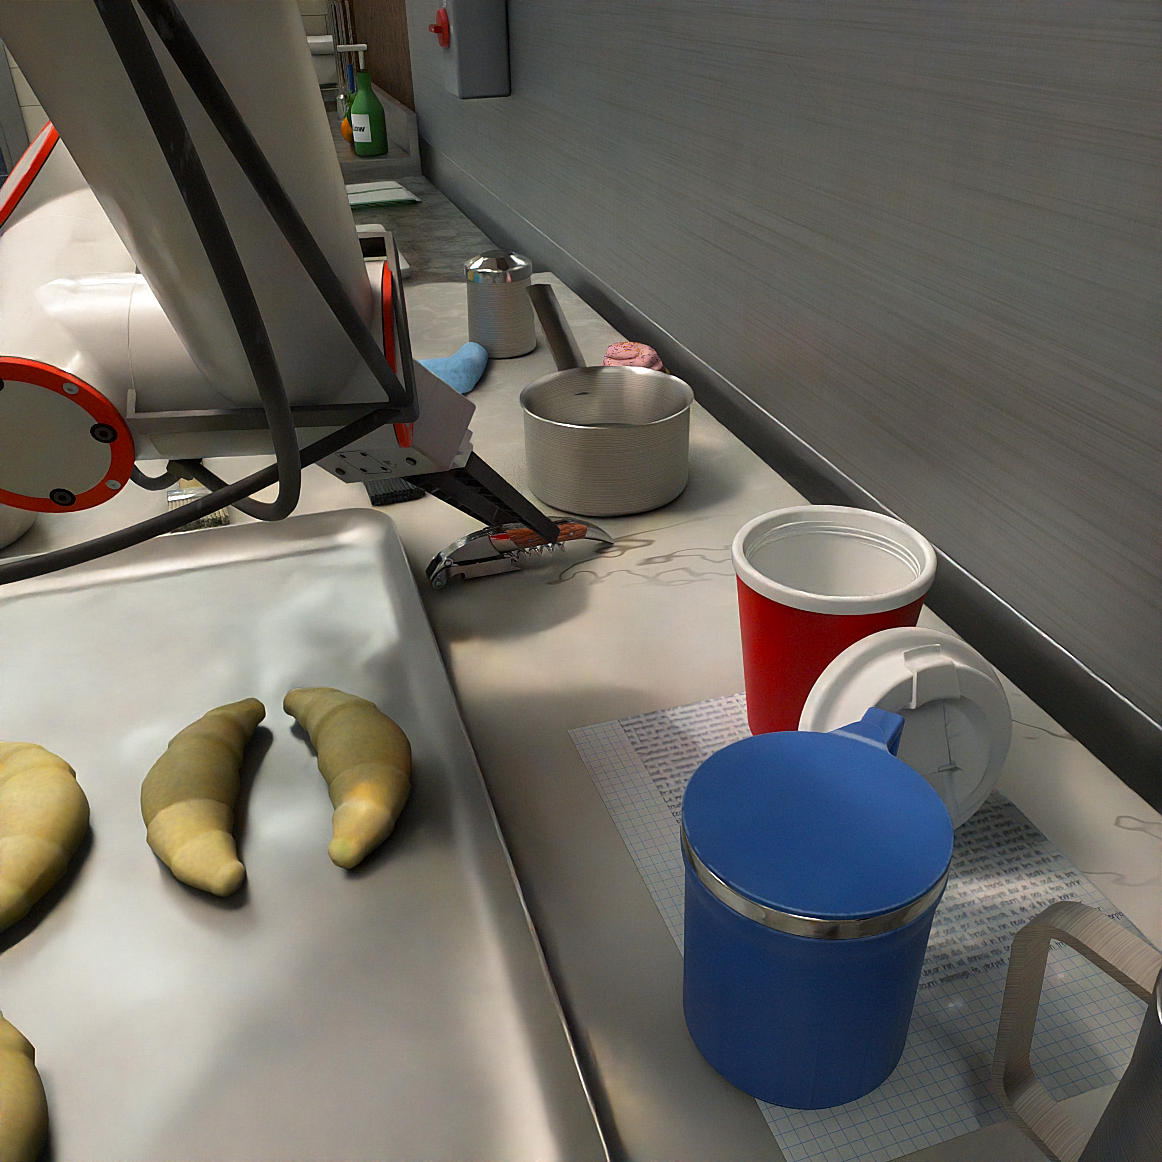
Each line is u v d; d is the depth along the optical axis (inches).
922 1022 15.75
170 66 10.37
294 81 11.78
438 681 22.37
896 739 16.25
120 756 21.35
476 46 56.63
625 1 40.18
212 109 9.92
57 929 17.56
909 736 17.95
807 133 29.05
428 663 23.16
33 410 16.43
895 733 15.93
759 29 30.66
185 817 18.44
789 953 12.91
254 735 21.82
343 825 18.52
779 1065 14.04
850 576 21.34
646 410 32.79
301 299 14.45
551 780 20.58
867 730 15.34
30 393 16.19
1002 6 21.09
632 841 19.10
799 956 12.89
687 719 22.08
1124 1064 15.09
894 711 17.24
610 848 18.98
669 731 21.76
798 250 30.61
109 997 16.38
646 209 41.67
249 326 10.18
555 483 29.90
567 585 26.89
